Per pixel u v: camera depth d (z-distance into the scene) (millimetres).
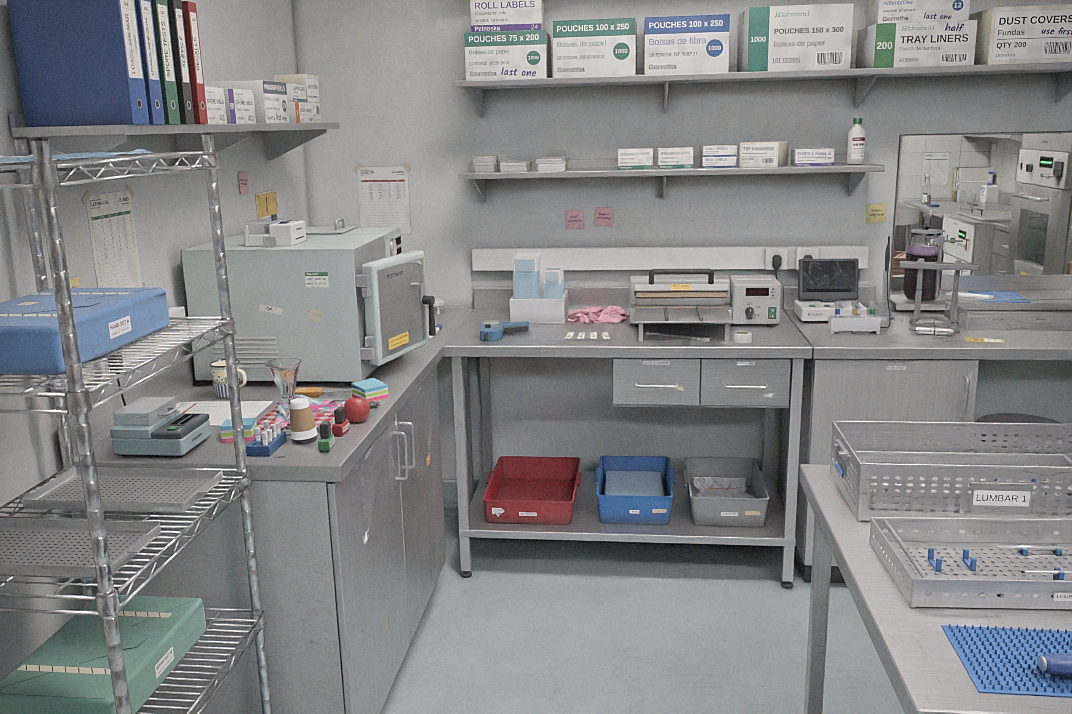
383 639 2586
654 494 3581
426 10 3669
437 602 3345
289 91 3106
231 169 3167
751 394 3207
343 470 2162
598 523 3496
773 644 3026
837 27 3244
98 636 1955
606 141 3712
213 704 2341
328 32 3733
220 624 2158
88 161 1494
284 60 3641
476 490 3840
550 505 3464
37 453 2144
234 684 2319
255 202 3368
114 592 1577
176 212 2789
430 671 2923
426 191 3843
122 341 1773
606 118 3690
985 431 1966
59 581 2228
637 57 3621
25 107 2057
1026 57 3194
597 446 4027
